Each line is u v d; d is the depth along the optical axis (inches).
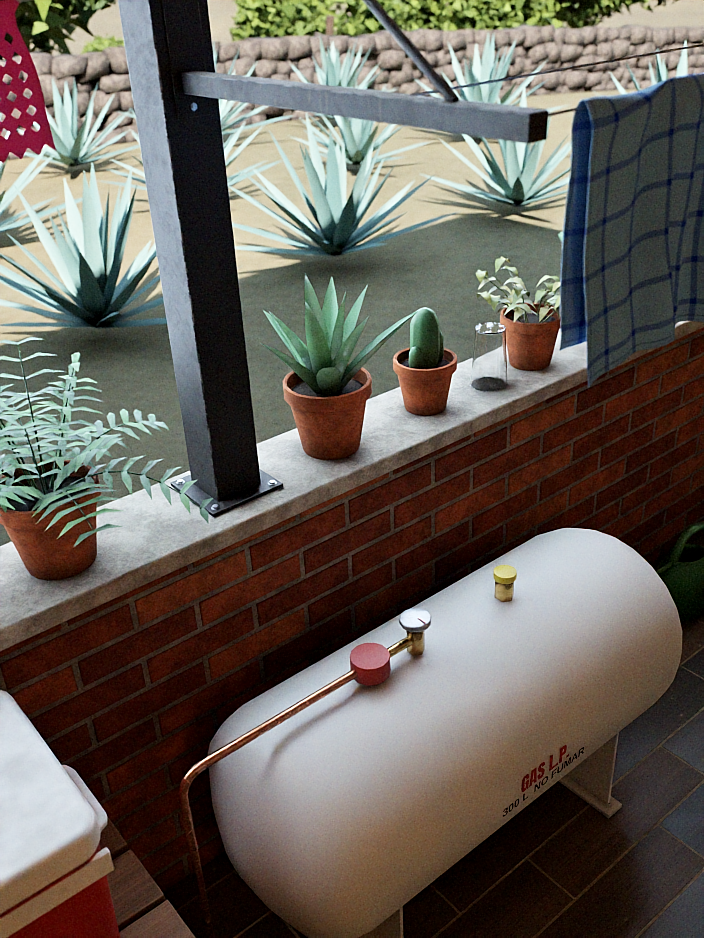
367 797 58.88
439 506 83.74
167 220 59.17
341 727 61.22
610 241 44.18
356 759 59.86
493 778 64.20
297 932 74.74
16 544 59.85
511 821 83.12
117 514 67.99
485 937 73.57
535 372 86.58
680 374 102.78
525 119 36.04
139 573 62.01
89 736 67.07
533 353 85.67
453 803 62.12
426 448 76.36
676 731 91.55
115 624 64.82
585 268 43.23
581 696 69.32
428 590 87.25
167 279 62.09
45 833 46.91
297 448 75.65
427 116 40.07
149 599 65.96
